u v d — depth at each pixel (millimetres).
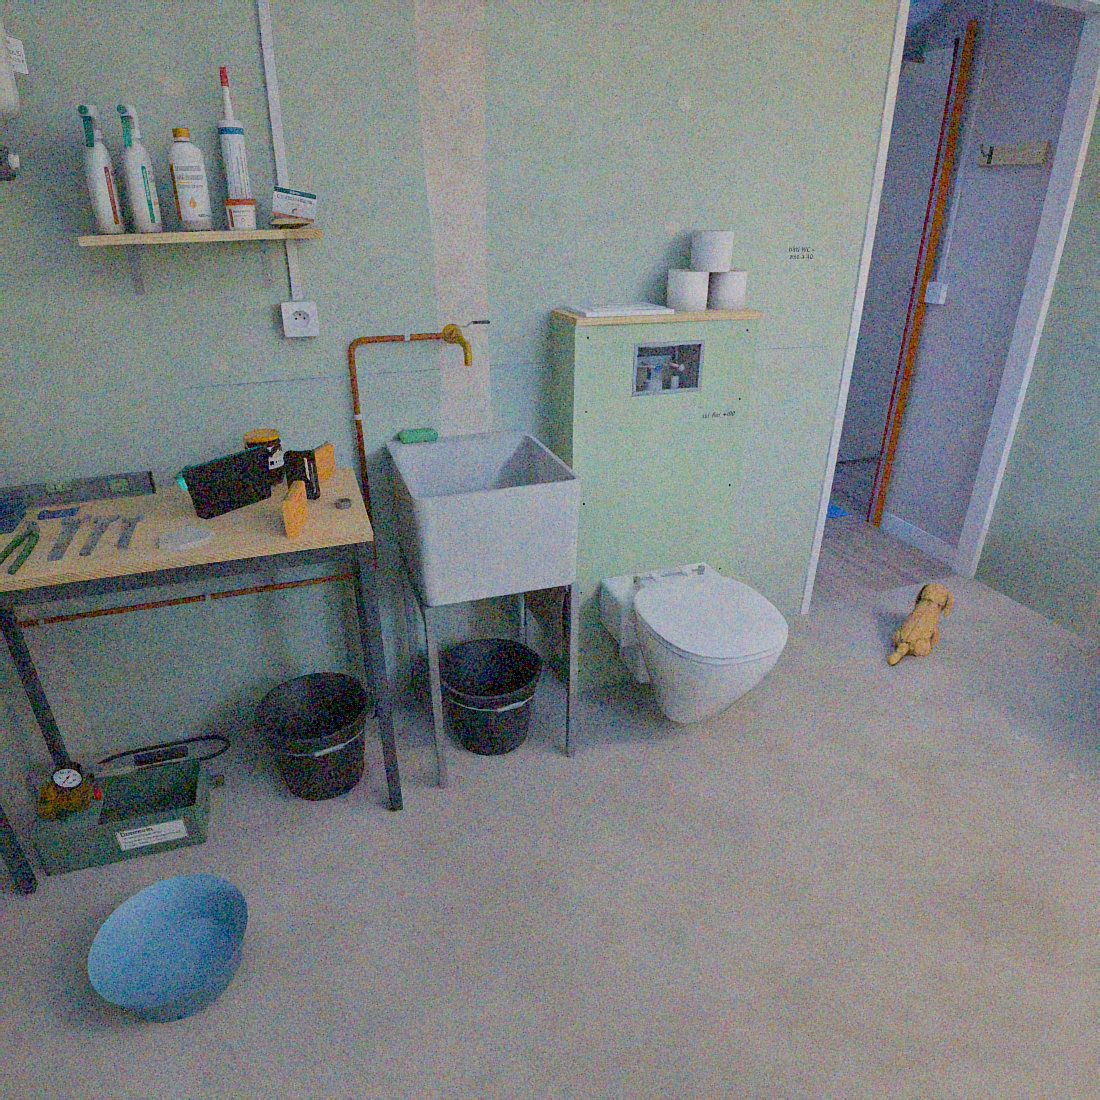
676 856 1675
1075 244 2348
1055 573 2604
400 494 1737
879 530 3404
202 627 1928
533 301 1867
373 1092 1201
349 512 1553
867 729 2088
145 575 1351
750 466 2329
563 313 1821
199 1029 1290
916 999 1348
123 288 1542
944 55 3605
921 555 3157
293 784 1802
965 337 2826
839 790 1866
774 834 1733
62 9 1305
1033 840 1700
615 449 1940
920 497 3172
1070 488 2503
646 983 1389
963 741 2035
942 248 2860
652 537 2103
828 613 2697
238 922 1452
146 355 1613
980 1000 1341
